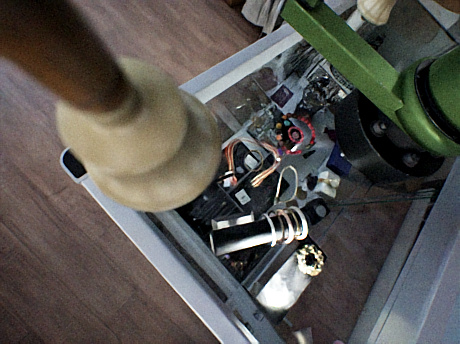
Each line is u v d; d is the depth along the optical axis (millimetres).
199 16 1439
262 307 389
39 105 1017
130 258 947
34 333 798
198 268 1011
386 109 236
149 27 1307
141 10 1325
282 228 381
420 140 222
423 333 252
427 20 909
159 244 201
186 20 1400
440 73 200
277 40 320
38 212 902
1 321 782
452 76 190
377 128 252
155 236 202
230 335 197
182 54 1318
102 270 907
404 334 260
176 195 107
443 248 311
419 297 281
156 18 1339
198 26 1413
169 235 1016
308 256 437
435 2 548
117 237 956
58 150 987
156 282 949
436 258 306
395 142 258
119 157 63
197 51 1355
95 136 59
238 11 1553
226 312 208
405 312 279
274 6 1254
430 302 268
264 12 1298
